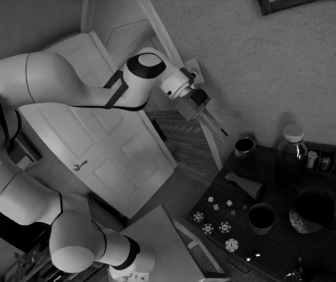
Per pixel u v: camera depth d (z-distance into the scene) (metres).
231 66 0.417
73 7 0.679
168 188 1.646
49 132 0.930
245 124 0.535
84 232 0.230
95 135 1.184
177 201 1.416
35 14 0.489
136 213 1.531
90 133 1.156
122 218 1.553
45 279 0.642
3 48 0.494
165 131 3.105
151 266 0.366
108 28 1.369
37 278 0.655
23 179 0.194
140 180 1.524
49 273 0.688
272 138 0.468
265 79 0.357
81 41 0.985
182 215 1.240
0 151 0.168
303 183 0.304
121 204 1.394
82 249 0.190
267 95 0.385
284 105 0.357
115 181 1.339
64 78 0.212
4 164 0.168
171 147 2.171
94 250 0.218
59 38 0.927
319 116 0.276
